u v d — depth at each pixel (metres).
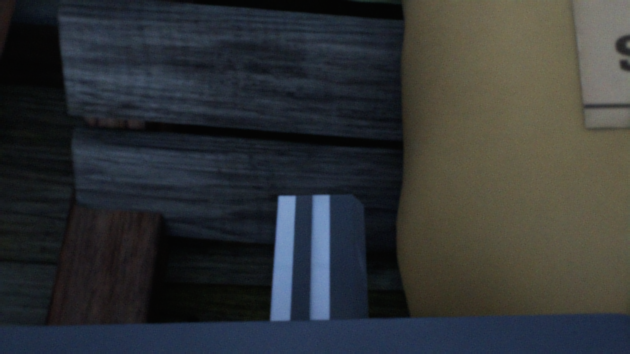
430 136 0.705
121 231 1.022
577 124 0.665
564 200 0.648
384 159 0.992
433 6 0.751
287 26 0.904
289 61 0.917
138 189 1.015
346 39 0.902
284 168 0.991
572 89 0.677
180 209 1.028
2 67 1.249
